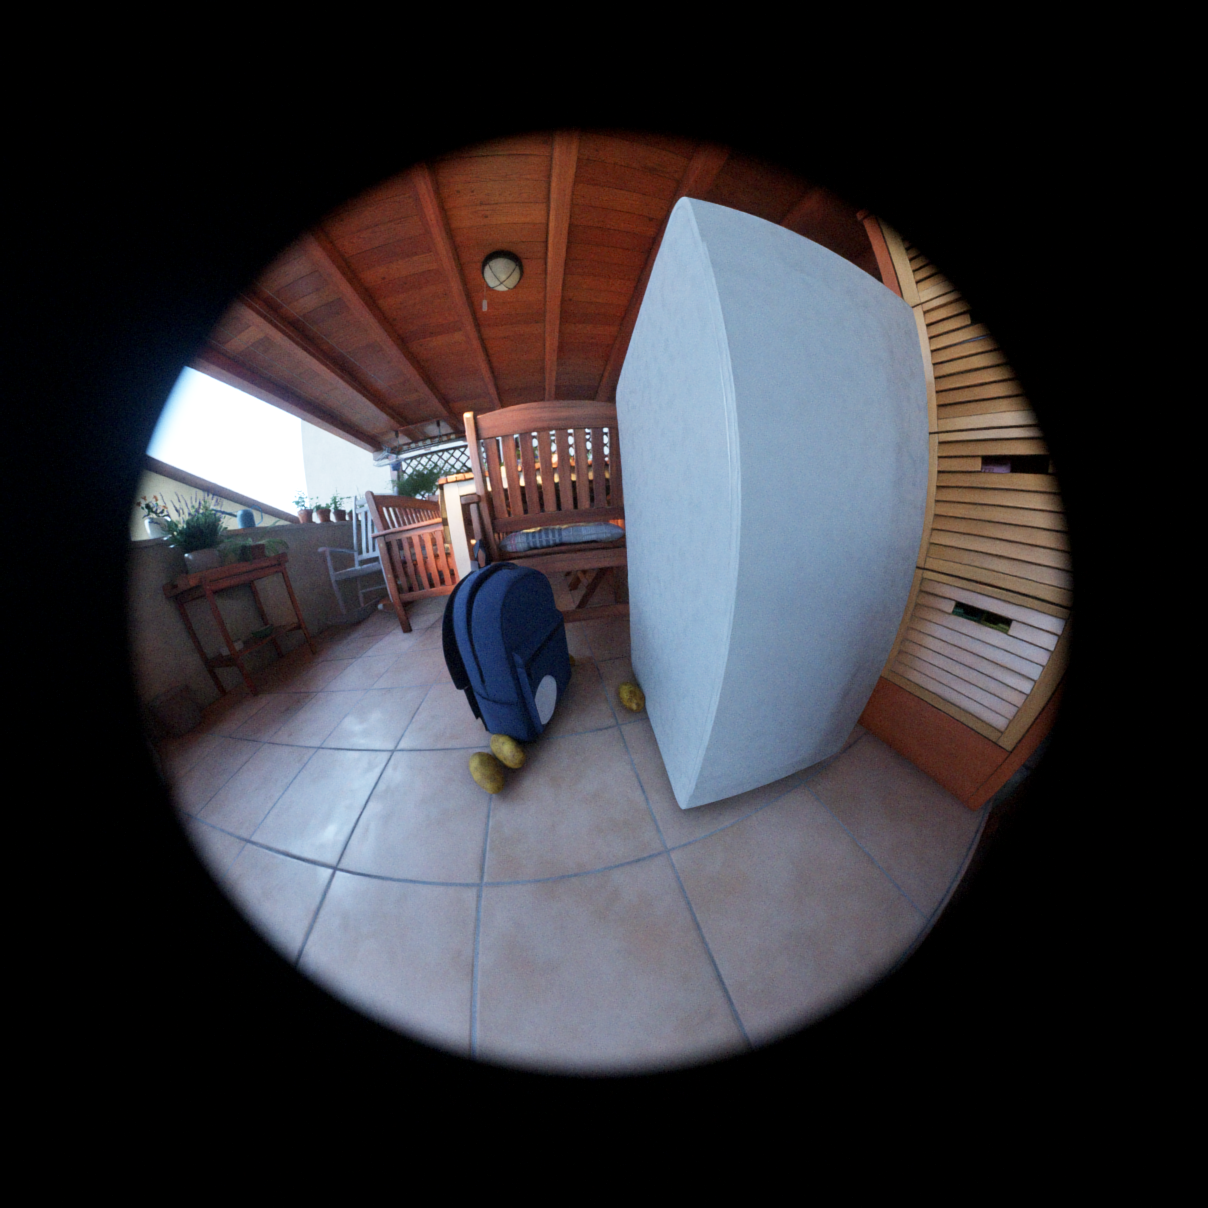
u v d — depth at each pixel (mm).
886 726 339
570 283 909
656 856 283
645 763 469
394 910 164
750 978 93
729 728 249
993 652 142
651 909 206
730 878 225
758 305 107
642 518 475
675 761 376
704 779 285
